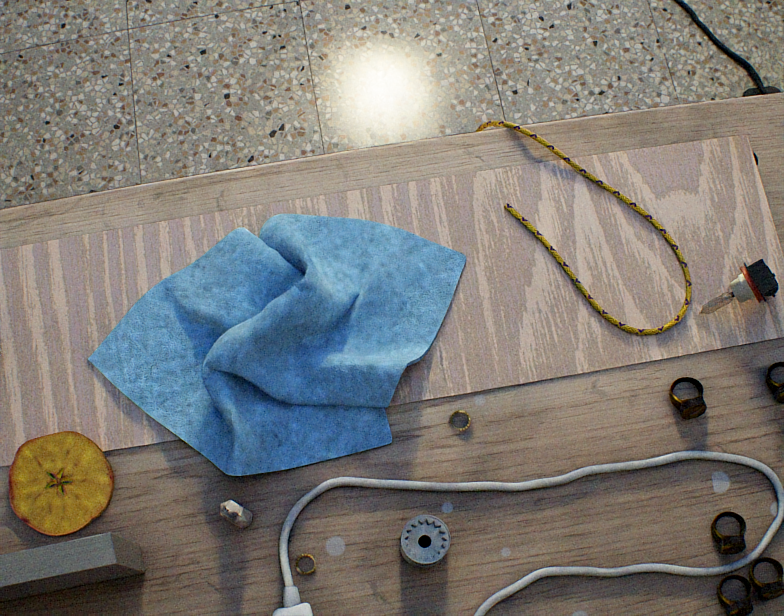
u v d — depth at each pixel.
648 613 0.727
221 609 0.724
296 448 0.754
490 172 0.818
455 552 0.738
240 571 0.732
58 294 0.785
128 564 0.681
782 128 0.836
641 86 1.830
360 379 0.749
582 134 0.831
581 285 0.789
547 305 0.789
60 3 1.864
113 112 1.800
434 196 0.812
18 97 1.808
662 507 0.749
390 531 0.742
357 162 0.820
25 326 0.778
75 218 0.804
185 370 0.768
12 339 0.775
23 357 0.771
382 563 0.735
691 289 0.790
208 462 0.753
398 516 0.745
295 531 0.740
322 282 0.753
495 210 0.809
